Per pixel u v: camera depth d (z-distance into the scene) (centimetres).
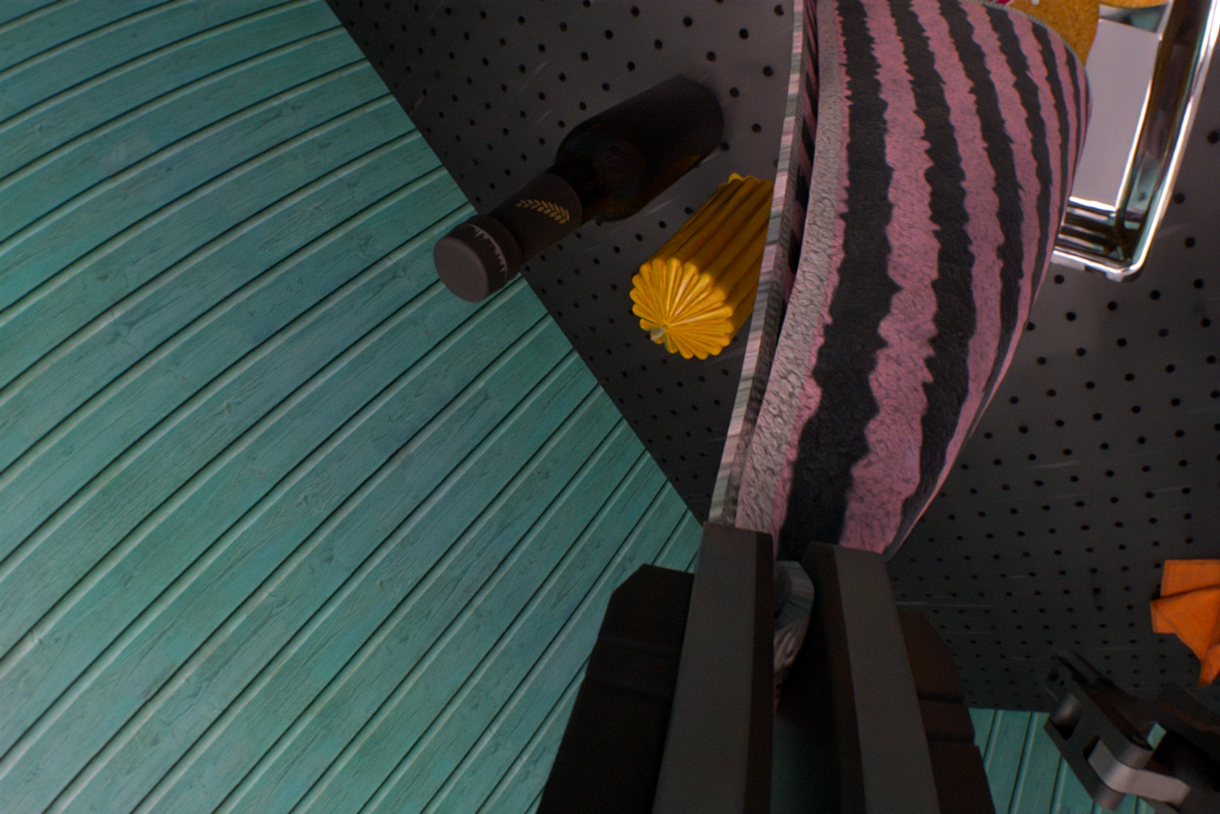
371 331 44.1
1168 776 12.7
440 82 44.6
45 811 23.2
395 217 46.9
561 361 55.2
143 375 33.0
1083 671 20.3
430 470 45.2
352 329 43.1
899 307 8.2
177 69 36.3
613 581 54.3
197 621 32.4
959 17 14.0
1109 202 23.7
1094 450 32.3
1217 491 27.7
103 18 32.5
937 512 43.4
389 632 40.6
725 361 46.9
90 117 31.9
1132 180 22.3
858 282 8.5
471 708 43.2
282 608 36.2
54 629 26.6
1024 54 13.3
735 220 32.1
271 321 39.2
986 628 47.6
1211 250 21.7
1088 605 39.1
